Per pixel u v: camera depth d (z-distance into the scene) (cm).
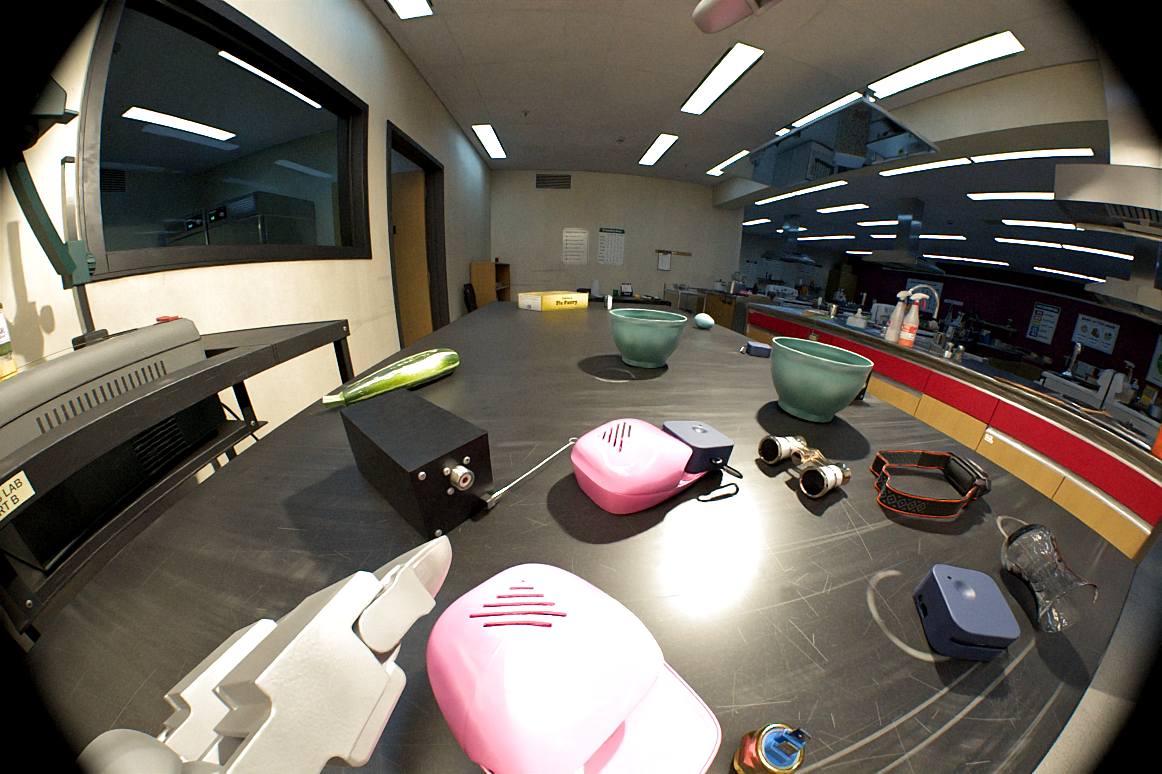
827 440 37.5
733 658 14.0
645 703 11.2
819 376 37.6
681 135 280.5
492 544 21.7
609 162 389.0
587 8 111.9
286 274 95.8
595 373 59.6
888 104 135.8
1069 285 261.5
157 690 5.9
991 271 436.3
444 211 262.7
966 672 9.3
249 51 48.0
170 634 9.0
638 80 186.0
